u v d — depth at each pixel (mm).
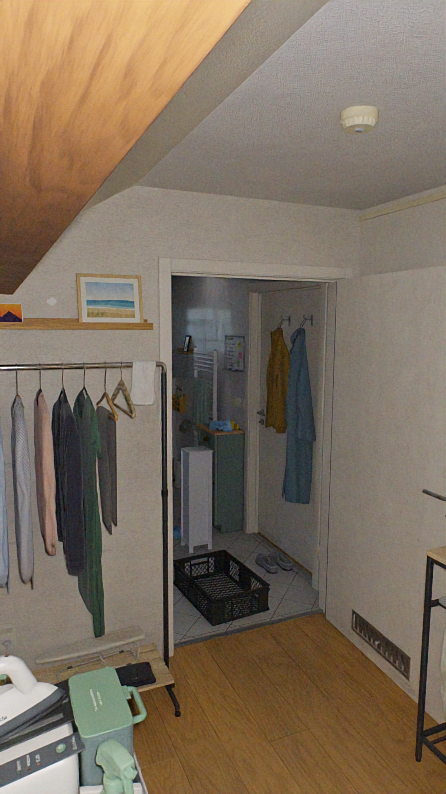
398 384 2534
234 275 2786
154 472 2711
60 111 322
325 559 3268
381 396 2655
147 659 2571
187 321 5711
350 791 2042
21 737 990
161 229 2571
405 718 2424
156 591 2797
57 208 592
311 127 1750
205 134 1821
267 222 2786
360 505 2857
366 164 2148
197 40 241
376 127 1747
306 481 3760
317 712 2458
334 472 3078
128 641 2508
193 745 2261
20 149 393
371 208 2920
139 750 2233
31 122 340
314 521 3571
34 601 2552
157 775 2109
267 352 4284
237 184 2465
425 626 2104
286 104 1570
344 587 3033
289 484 3706
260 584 3670
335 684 2651
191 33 235
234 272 2732
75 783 948
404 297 2469
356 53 1273
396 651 2637
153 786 2059
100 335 2519
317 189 2546
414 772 2131
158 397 2670
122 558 2701
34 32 235
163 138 1640
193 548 4254
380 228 2861
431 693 2415
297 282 3625
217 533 4563
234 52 1077
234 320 4617
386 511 2657
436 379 2305
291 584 3673
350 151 1989
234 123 1720
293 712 2457
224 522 4551
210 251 2682
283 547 4193
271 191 2590
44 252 957
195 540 4174
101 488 2364
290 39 1213
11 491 2448
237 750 2236
